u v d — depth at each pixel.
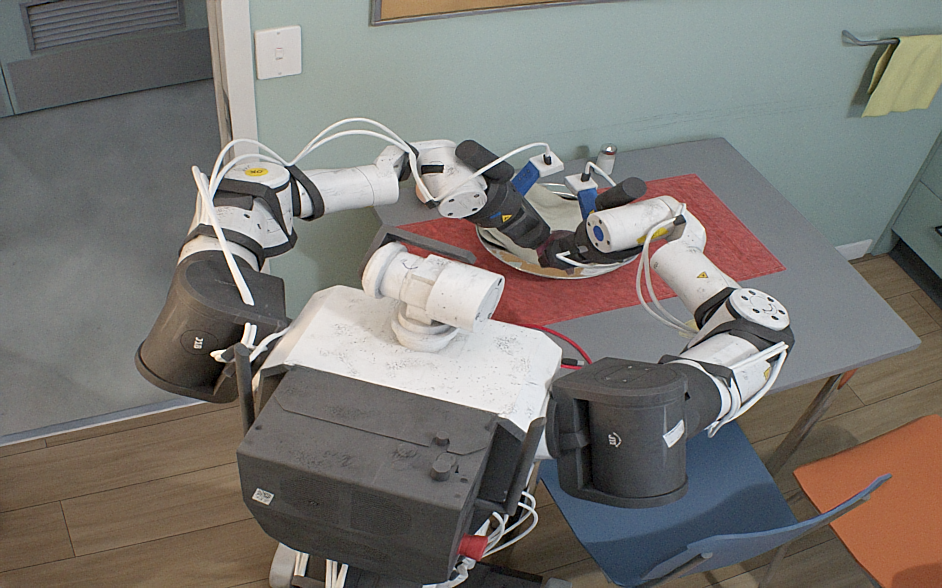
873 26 2.086
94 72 3.221
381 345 0.956
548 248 1.497
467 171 1.316
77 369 2.468
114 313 2.616
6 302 2.613
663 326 1.758
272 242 1.233
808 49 2.083
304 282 2.166
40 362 2.473
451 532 0.850
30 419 2.340
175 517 2.184
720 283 1.207
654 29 1.877
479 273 0.888
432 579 1.012
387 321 0.983
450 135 1.941
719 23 1.921
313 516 0.895
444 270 0.886
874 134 2.465
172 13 3.158
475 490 0.918
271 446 0.849
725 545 1.377
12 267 2.712
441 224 1.903
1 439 2.284
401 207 1.937
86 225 2.858
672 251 1.257
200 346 0.980
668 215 1.316
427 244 0.905
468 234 1.888
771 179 2.472
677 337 1.741
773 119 2.260
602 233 1.309
